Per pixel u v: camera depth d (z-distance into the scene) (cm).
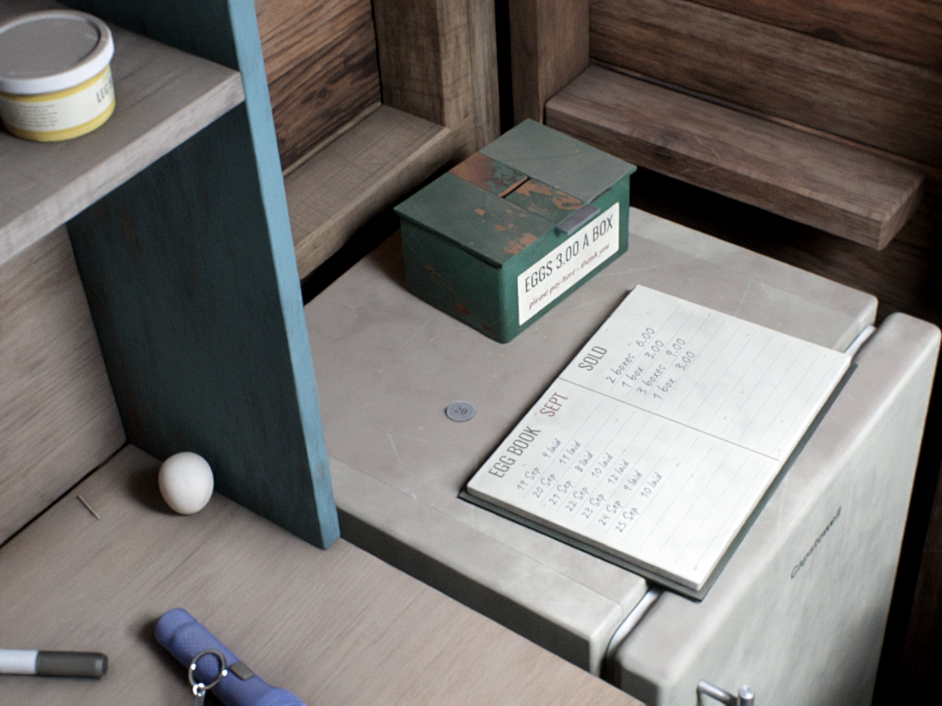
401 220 140.0
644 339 136.8
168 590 120.4
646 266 146.8
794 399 130.2
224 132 98.5
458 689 112.0
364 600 118.6
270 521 125.2
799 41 149.5
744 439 127.0
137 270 115.0
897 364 135.4
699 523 120.5
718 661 119.6
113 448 131.7
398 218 172.1
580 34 162.6
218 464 124.9
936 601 168.5
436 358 138.7
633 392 131.9
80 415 126.8
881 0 141.8
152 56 95.6
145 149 89.6
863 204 145.4
